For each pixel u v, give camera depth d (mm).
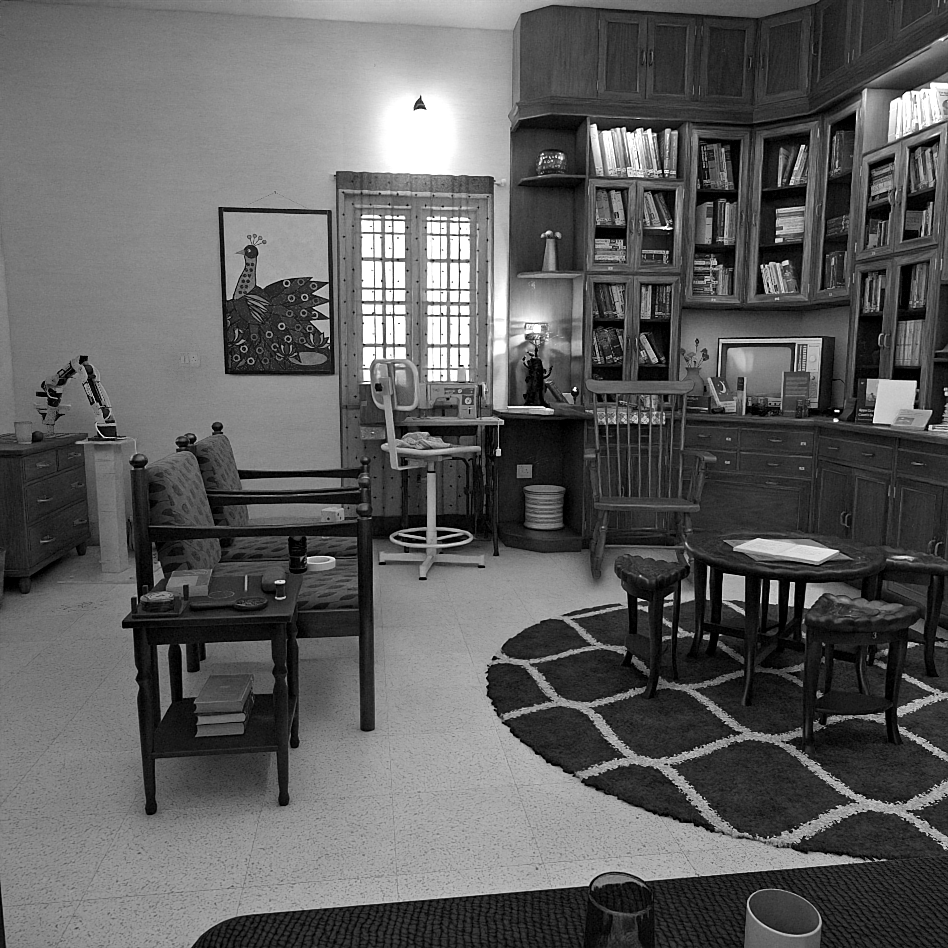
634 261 4828
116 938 1568
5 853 1837
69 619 3500
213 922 1614
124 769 2217
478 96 4828
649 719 2518
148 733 1962
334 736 2416
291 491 2986
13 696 2696
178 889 1714
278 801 2058
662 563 2833
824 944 962
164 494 2333
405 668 2955
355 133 4765
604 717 2531
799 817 1976
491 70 4817
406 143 4811
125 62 4549
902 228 3909
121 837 1900
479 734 2433
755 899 936
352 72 4716
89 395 4153
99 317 4719
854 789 2111
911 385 3811
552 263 4813
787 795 2081
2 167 4541
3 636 3282
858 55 4035
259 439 4939
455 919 1017
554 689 2752
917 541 3493
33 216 4597
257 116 4681
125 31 4527
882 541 3719
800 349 4585
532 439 5157
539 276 4937
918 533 3486
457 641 3242
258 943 972
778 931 948
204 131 4654
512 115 4782
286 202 4768
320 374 4933
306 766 2237
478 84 4819
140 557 2285
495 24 4714
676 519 4368
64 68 4512
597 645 3173
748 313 5241
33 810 2013
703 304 4918
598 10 4482
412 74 4761
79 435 4487
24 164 4553
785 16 4514
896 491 3615
